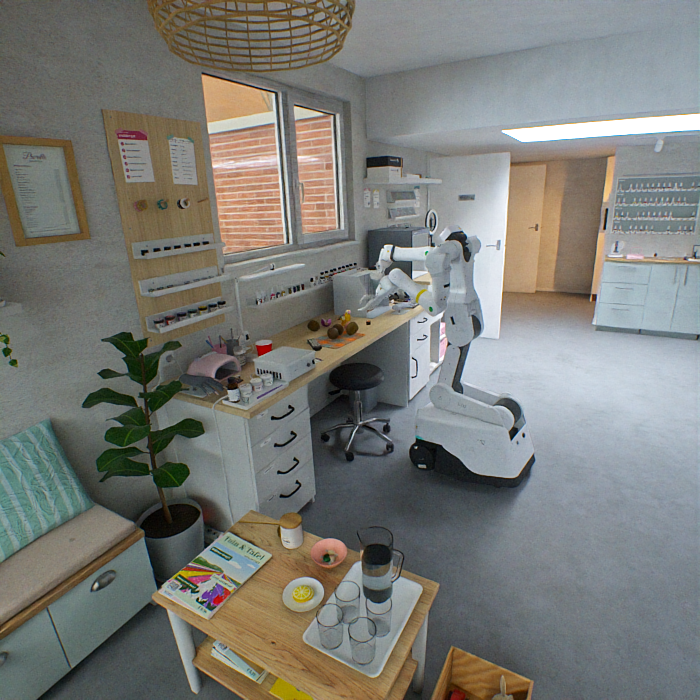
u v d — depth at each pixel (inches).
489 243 188.43
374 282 137.55
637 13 91.03
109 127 70.81
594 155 235.83
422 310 135.29
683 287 181.87
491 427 94.71
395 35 101.66
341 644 45.97
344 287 126.21
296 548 59.43
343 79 127.32
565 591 71.82
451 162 186.68
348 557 57.56
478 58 120.29
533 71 114.86
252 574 55.07
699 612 66.39
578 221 270.81
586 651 61.88
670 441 113.01
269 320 113.12
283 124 111.62
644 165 186.95
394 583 53.20
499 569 76.95
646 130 145.43
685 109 103.37
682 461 104.40
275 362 84.10
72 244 68.86
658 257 189.89
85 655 61.37
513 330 211.10
